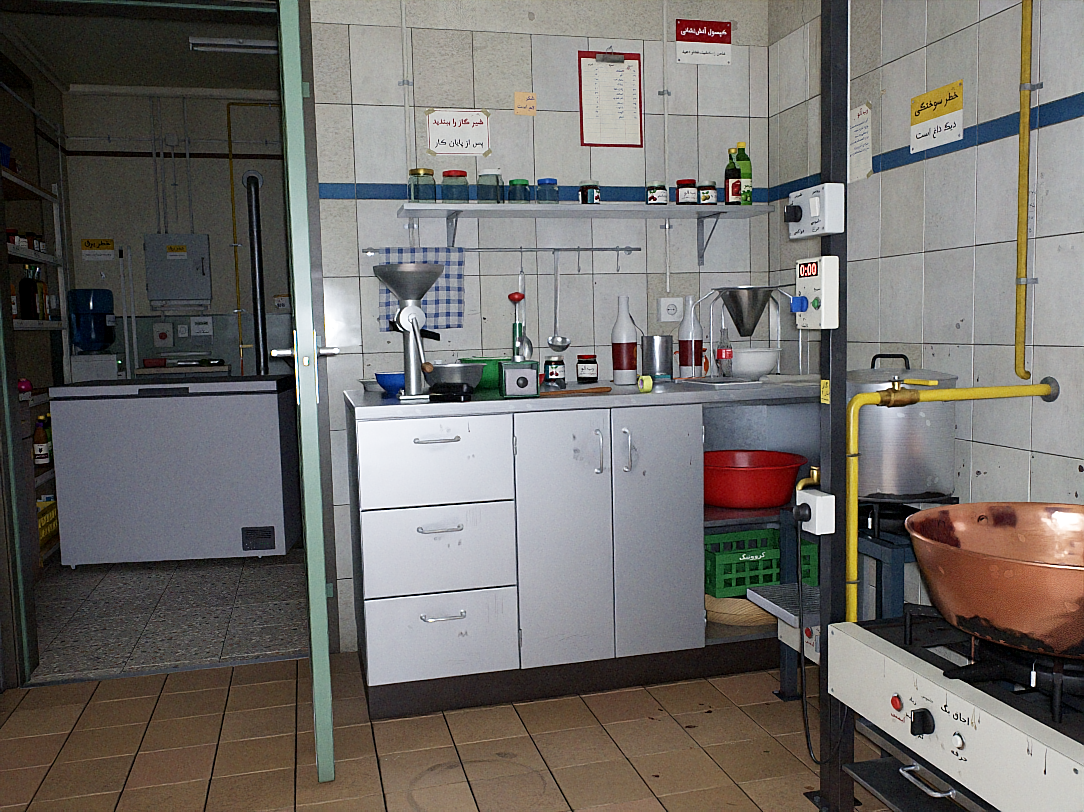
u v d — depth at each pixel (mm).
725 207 3089
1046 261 2128
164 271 6481
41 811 2120
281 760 2342
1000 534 1969
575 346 3232
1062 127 2066
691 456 2664
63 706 2719
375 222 3028
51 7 2877
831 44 1909
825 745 2059
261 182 6699
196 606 3681
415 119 3033
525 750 2361
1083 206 2021
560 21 3124
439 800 2123
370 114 2996
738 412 3388
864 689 1859
